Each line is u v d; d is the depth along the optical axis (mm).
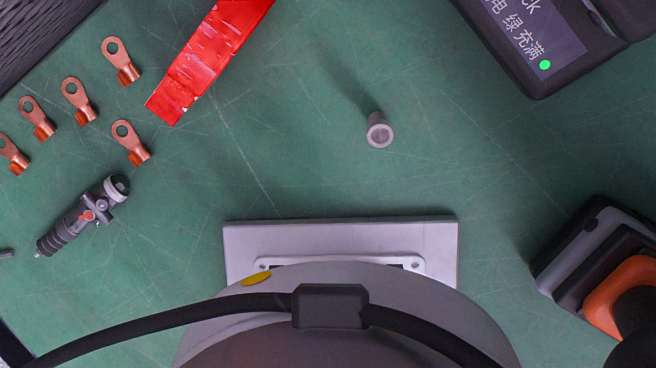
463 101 556
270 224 620
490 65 543
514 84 543
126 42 610
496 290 601
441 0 536
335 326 123
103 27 611
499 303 604
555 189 561
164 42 601
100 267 694
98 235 682
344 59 569
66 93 638
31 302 729
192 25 590
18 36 969
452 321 152
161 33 599
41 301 725
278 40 577
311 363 115
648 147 534
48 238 677
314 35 568
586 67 488
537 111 545
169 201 650
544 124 547
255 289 172
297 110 592
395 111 572
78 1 1133
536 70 495
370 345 118
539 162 557
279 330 126
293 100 590
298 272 172
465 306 161
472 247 594
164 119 624
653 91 520
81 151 656
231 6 494
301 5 563
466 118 560
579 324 592
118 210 667
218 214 642
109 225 675
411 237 589
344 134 589
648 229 517
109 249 684
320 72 577
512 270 591
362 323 122
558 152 551
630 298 479
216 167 628
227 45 498
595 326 531
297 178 612
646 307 461
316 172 606
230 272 643
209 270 664
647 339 395
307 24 567
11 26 861
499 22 491
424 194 589
